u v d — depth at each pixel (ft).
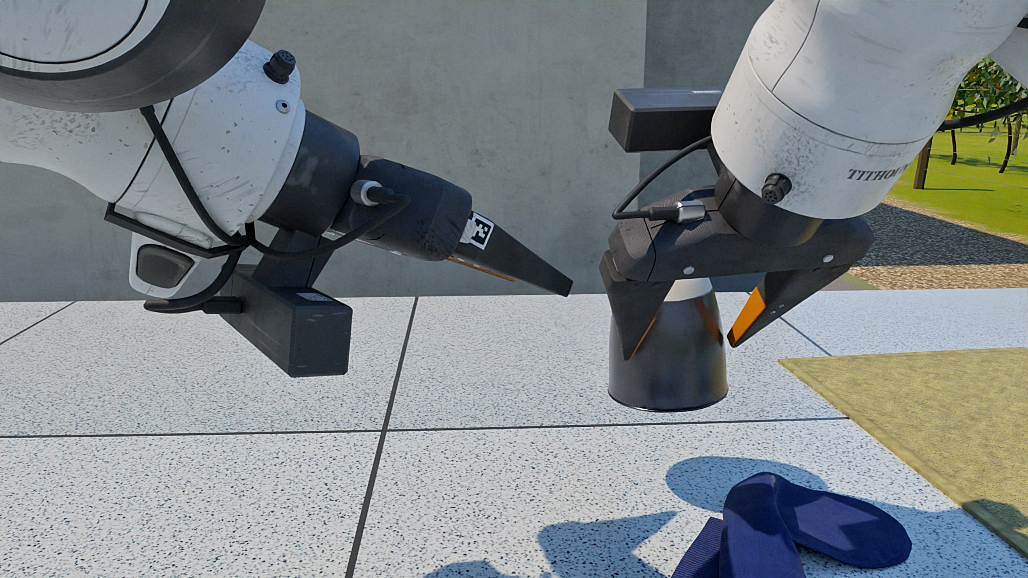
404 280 3.935
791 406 2.202
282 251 1.104
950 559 1.478
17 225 3.687
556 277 1.309
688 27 15.357
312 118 1.074
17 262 3.739
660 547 1.528
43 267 3.758
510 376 2.428
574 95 3.736
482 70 3.666
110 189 0.925
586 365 2.525
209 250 1.057
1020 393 2.259
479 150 3.775
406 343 2.733
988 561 1.470
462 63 3.649
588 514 1.648
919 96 0.879
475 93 3.694
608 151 3.830
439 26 3.591
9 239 3.703
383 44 3.593
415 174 1.030
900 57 0.828
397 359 2.574
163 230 1.008
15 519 1.603
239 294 1.175
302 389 2.317
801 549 1.518
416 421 2.102
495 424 2.085
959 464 1.833
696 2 15.228
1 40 0.514
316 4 3.516
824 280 1.418
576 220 3.919
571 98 3.739
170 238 1.017
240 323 1.167
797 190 1.010
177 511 1.646
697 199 1.219
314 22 3.539
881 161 0.952
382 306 3.186
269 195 1.022
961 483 1.744
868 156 0.941
